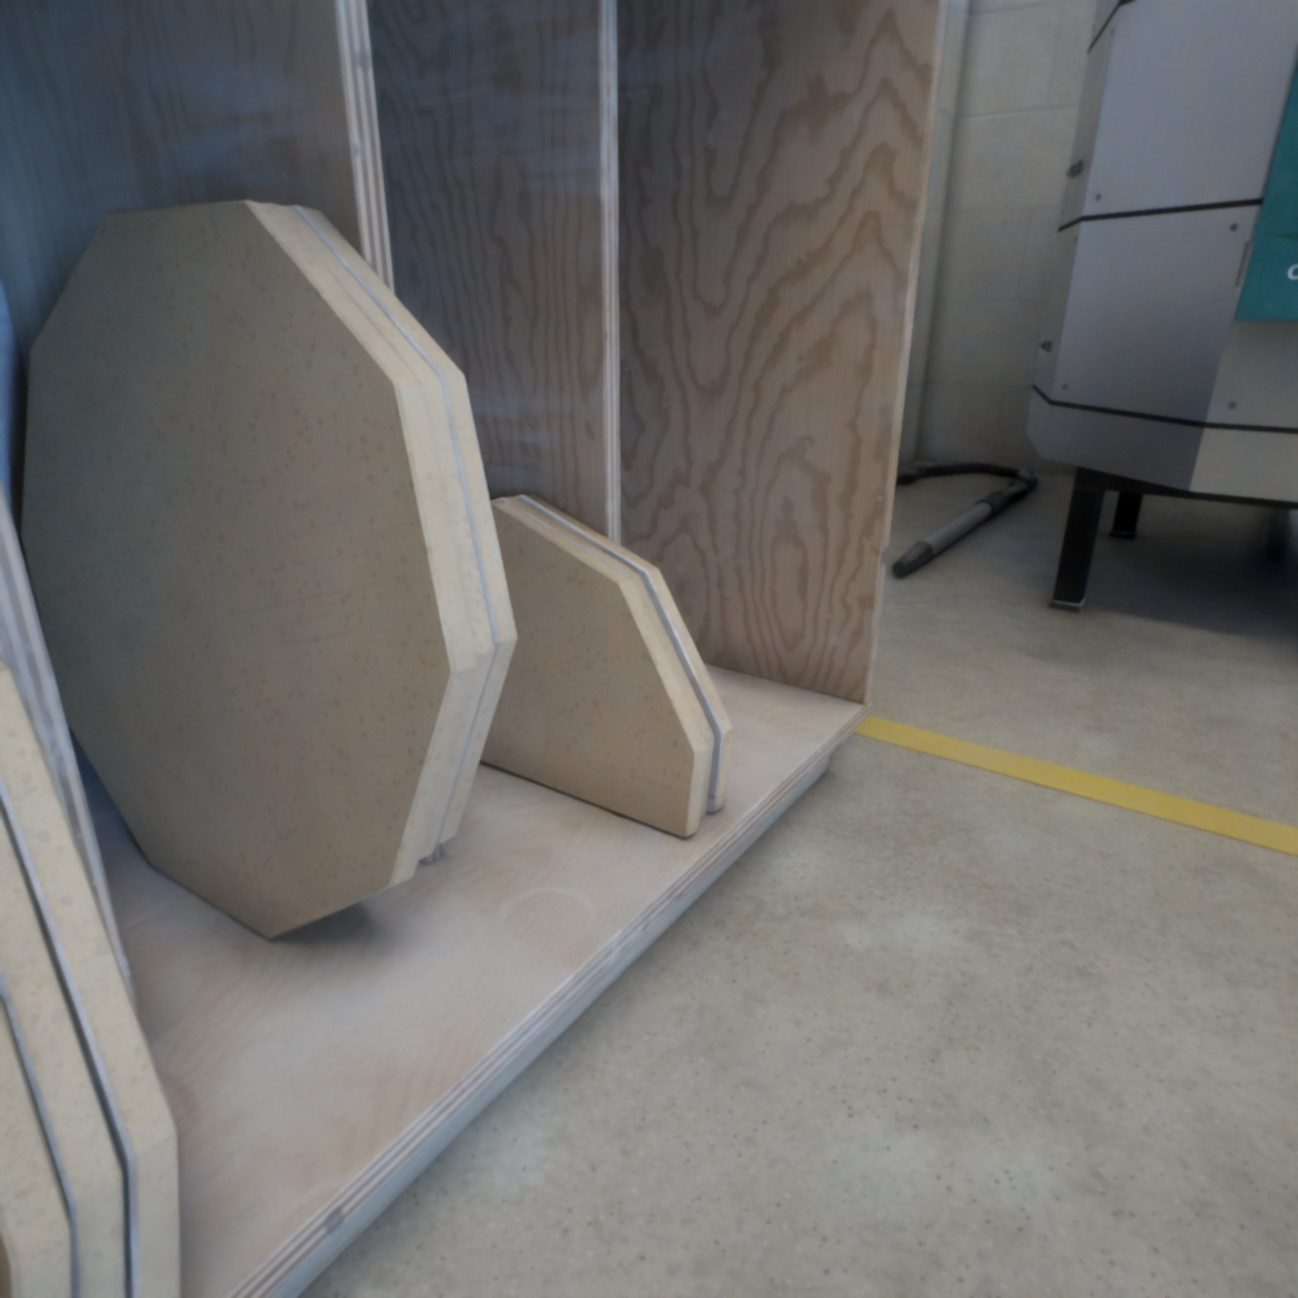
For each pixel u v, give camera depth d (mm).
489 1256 430
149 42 490
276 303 413
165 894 555
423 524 384
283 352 416
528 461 688
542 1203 454
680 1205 453
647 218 786
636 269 807
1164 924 655
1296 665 1108
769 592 831
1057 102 2037
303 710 456
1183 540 1659
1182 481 1079
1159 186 1063
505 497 713
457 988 481
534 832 618
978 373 2299
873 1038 554
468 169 637
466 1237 438
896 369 705
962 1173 471
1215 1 979
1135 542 1646
